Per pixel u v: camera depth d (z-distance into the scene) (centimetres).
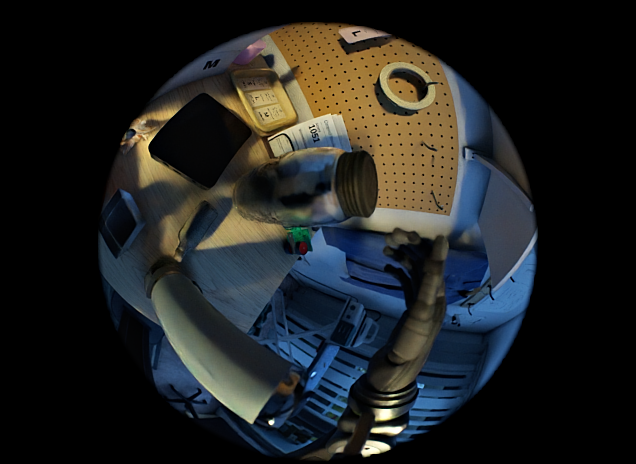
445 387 38.4
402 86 11.8
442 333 79.3
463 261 26.9
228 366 6.0
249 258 27.7
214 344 7.1
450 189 22.3
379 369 6.8
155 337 29.8
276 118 24.5
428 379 50.2
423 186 26.8
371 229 50.5
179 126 8.5
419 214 34.7
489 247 14.8
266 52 10.8
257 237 28.7
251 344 9.2
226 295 23.7
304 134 22.7
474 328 52.6
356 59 10.1
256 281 29.8
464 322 56.1
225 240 22.7
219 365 5.7
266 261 31.5
